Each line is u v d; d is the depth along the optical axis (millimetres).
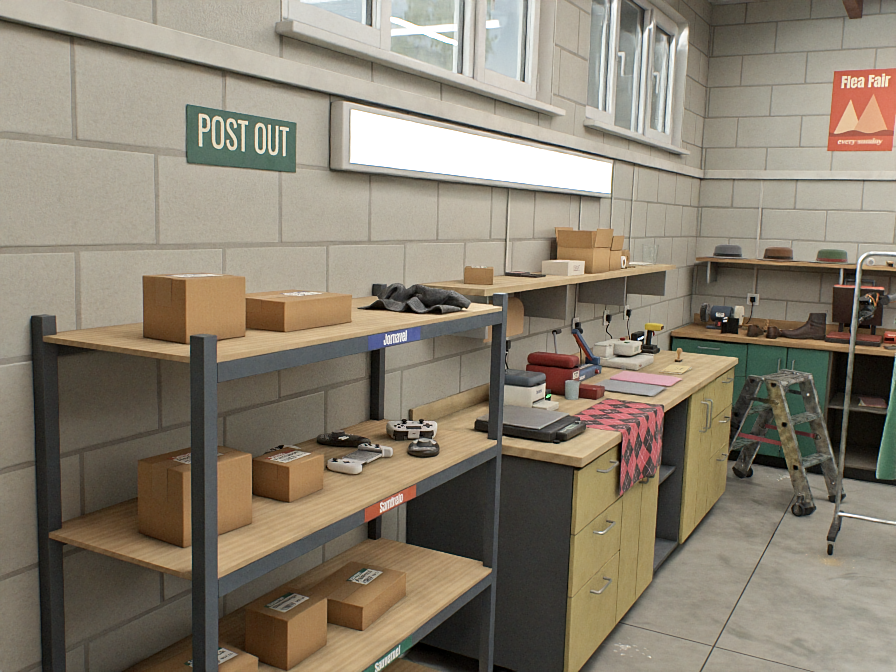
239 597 2478
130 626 2135
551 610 3010
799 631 3673
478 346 3667
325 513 2036
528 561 3033
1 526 1806
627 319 5462
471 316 2525
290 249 2537
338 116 2624
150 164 2059
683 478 4336
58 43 1819
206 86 2192
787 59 6393
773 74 6448
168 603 2242
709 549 4566
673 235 6237
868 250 6266
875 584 4185
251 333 1943
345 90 2645
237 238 2340
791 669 3355
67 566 1958
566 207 4388
